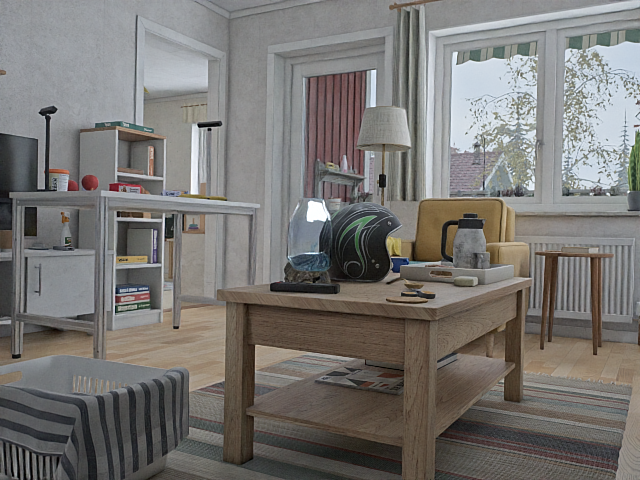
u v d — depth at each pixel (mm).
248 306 1620
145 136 3936
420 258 3758
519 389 2274
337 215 1986
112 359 2898
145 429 1445
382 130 3891
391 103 4404
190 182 8298
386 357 1424
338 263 1954
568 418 2095
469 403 1730
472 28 4193
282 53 4905
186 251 5338
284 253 5048
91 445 1304
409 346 1375
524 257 3522
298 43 4792
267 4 4944
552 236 3792
